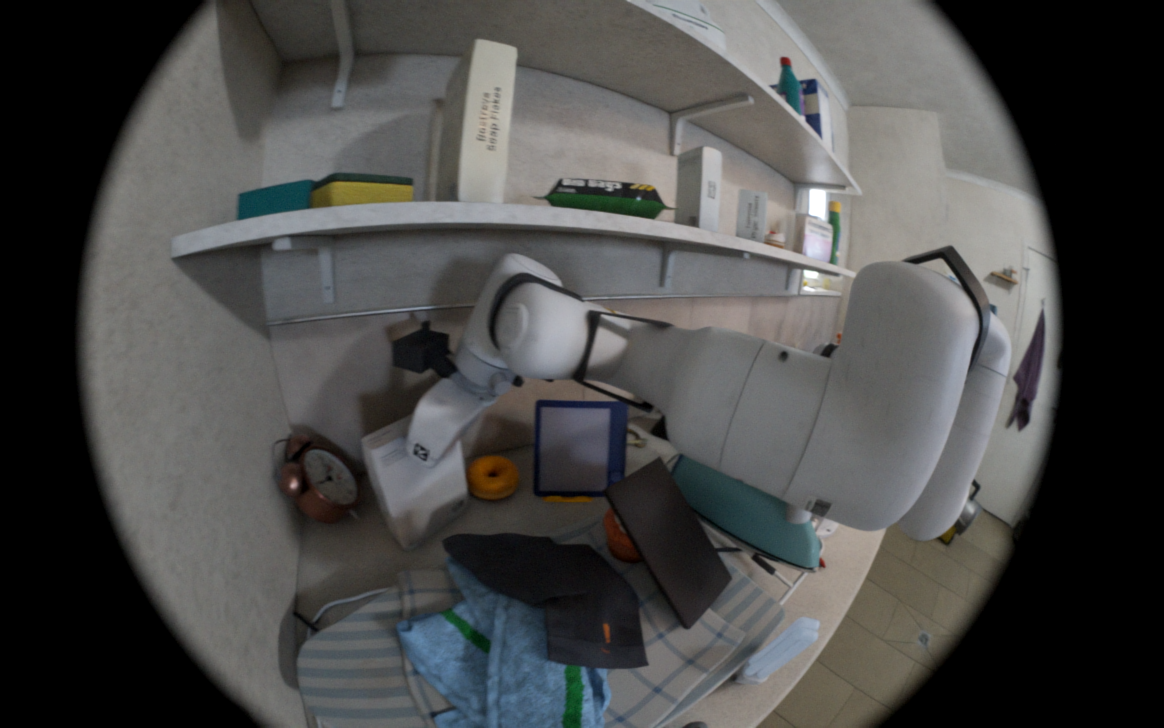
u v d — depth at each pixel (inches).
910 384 3.27
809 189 36.62
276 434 13.62
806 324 47.83
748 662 7.35
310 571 10.79
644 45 13.50
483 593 9.63
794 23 26.07
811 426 4.68
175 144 3.31
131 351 2.73
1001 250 26.08
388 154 15.45
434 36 12.14
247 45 4.86
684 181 19.09
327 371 16.83
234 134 7.26
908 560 30.61
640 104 22.03
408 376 19.67
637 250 25.96
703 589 9.74
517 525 17.74
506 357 10.17
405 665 6.29
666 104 21.78
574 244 23.15
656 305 28.13
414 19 10.02
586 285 24.62
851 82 34.01
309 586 9.88
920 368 3.14
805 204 39.00
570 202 15.55
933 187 30.67
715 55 12.90
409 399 20.09
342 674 4.88
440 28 11.43
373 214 8.55
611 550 12.57
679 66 15.24
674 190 26.07
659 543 10.59
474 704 5.28
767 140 24.17
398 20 9.73
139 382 3.02
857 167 46.77
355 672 5.22
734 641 7.65
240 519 7.24
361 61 12.22
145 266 3.29
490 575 10.00
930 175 30.44
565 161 20.88
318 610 8.80
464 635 7.76
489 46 9.98
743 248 17.43
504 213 10.61
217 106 5.02
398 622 7.53
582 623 8.18
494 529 17.22
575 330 10.06
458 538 11.67
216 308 8.32
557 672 6.26
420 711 4.64
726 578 10.39
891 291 3.71
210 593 3.14
